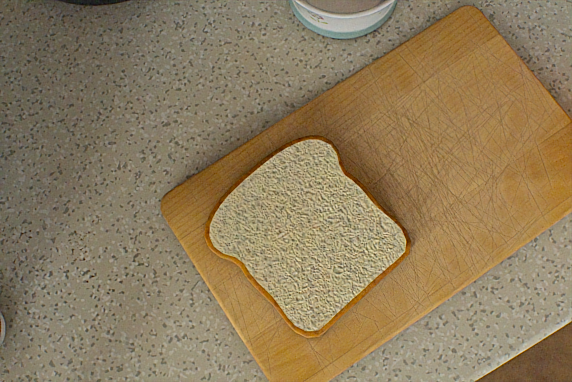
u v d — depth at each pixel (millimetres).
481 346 456
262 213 458
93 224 492
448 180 471
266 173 465
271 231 455
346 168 477
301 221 455
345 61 515
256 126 505
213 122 508
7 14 541
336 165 464
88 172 503
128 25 532
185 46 525
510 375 1318
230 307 456
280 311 441
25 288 483
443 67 492
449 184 470
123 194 497
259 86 513
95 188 499
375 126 483
